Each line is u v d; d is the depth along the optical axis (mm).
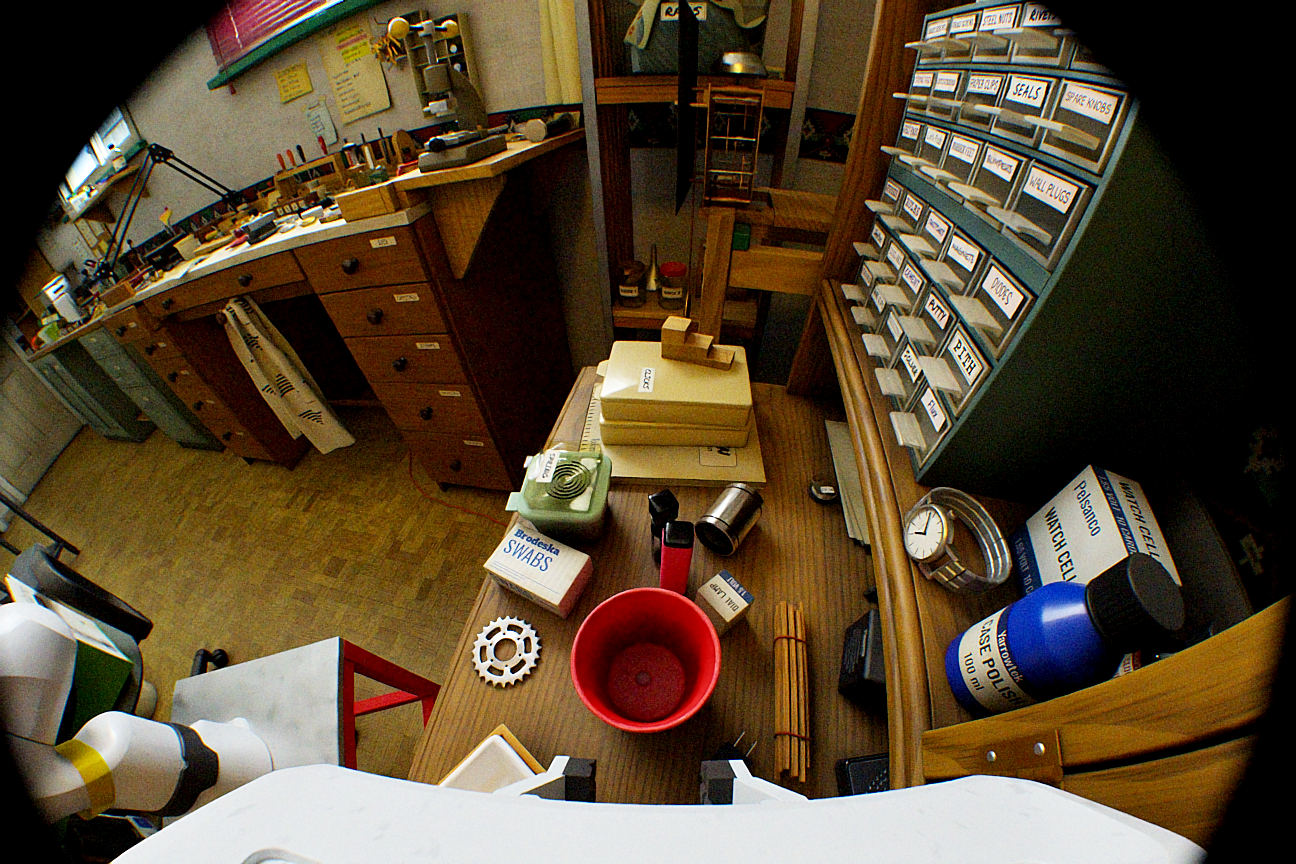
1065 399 156
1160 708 54
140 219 1031
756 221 453
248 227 608
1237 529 139
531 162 865
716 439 482
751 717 328
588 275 1225
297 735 452
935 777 135
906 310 272
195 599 1146
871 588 382
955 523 217
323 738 453
